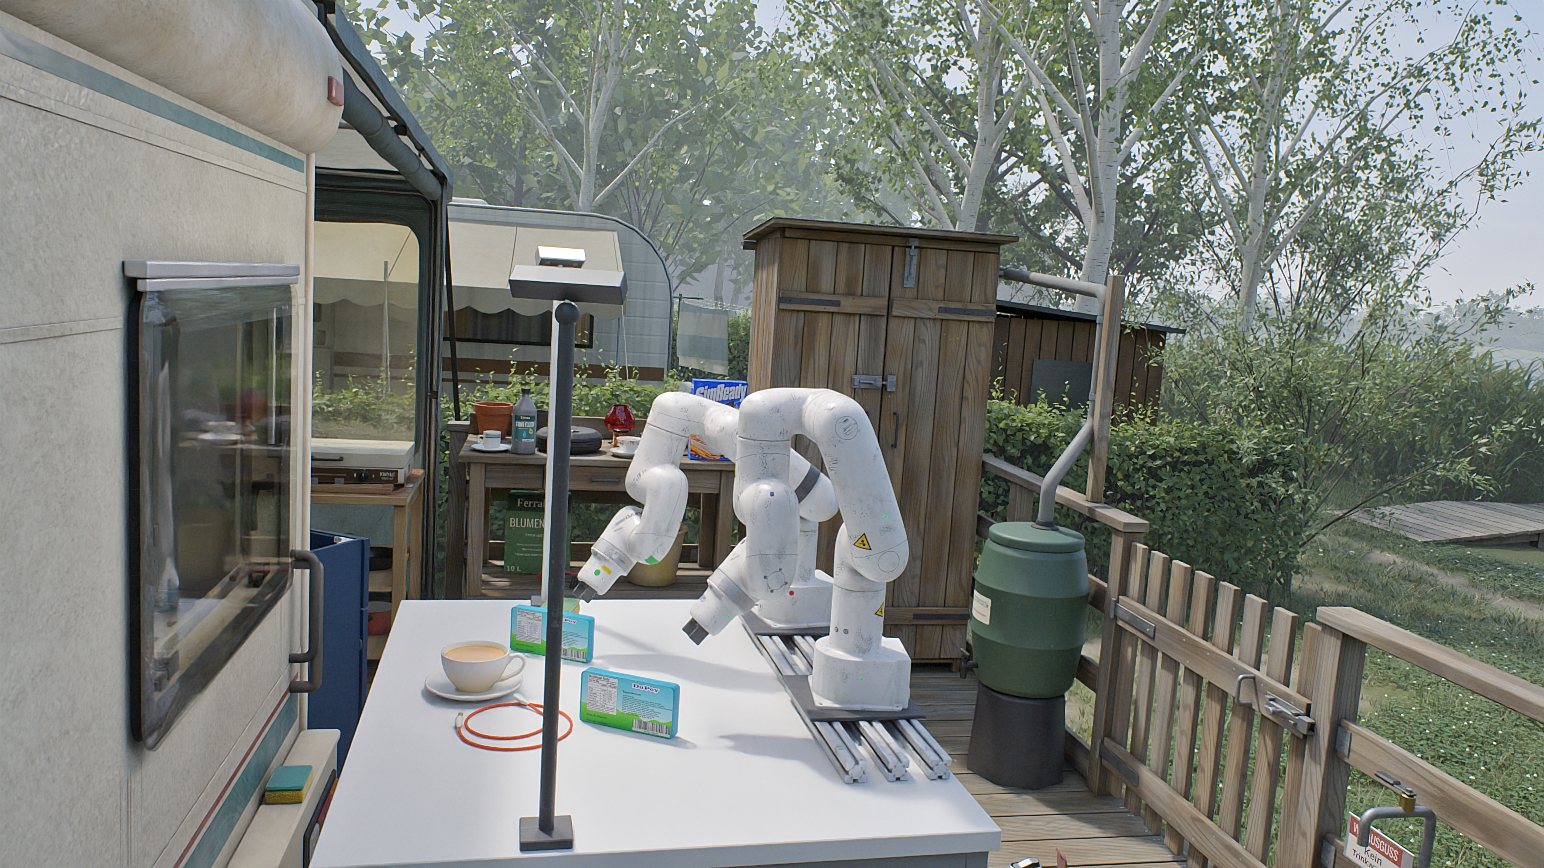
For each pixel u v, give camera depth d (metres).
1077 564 3.515
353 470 4.089
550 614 1.244
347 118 2.565
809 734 1.633
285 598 2.026
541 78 38.231
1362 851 2.366
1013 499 4.259
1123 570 3.458
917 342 4.395
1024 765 3.567
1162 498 7.898
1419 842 4.335
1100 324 3.703
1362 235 17.984
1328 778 2.534
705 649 1.980
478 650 1.737
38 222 0.999
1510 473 13.439
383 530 4.639
